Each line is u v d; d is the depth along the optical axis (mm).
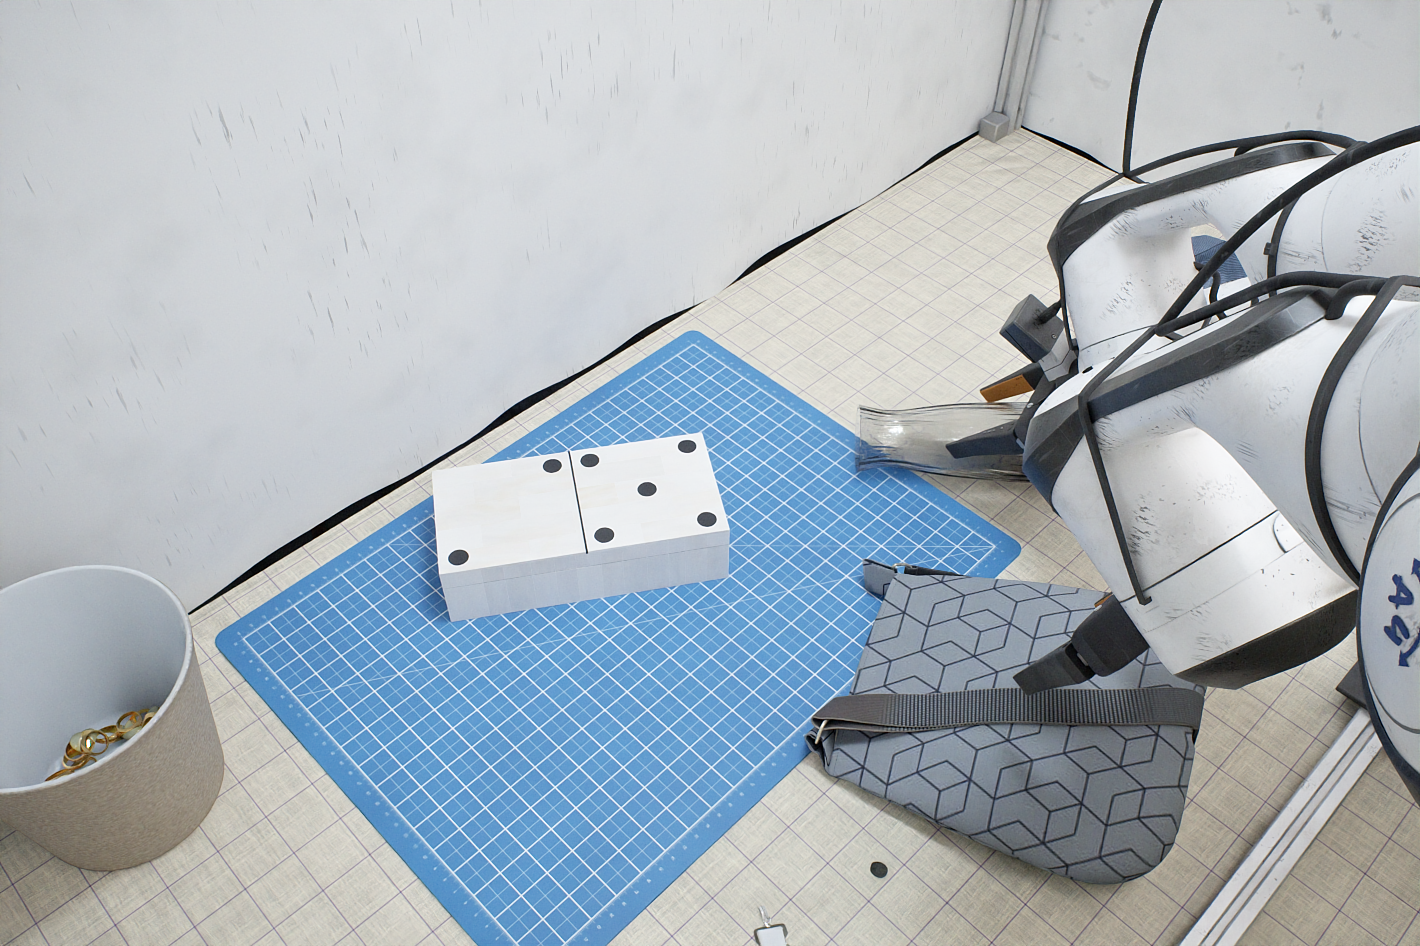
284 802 965
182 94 836
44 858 932
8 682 921
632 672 1047
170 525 1023
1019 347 1046
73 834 855
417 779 976
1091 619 778
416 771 981
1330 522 409
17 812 817
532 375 1269
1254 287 489
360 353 1077
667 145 1216
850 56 1349
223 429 1018
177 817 912
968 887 920
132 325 900
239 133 883
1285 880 926
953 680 981
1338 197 644
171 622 915
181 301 923
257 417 1038
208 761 928
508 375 1243
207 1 814
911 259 1450
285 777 980
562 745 998
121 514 979
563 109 1088
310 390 1065
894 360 1327
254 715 1018
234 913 903
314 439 1100
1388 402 366
